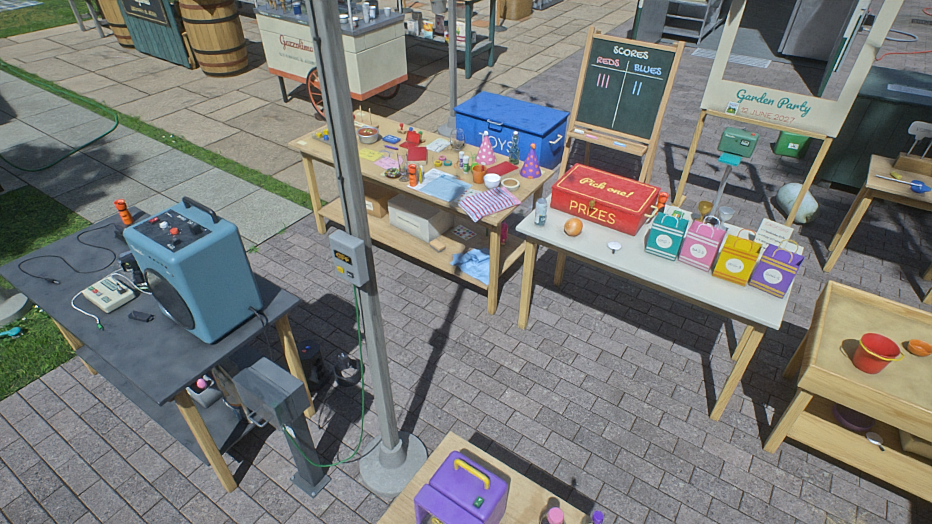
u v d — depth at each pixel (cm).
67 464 231.0
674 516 214.2
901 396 194.6
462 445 169.7
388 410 202.8
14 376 266.2
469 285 323.7
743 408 254.9
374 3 465.9
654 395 260.5
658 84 343.2
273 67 517.4
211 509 215.8
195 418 189.5
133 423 247.1
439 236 329.5
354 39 438.6
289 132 490.1
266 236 361.7
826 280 329.0
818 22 614.9
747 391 262.7
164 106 534.6
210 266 174.8
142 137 478.6
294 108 533.1
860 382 192.9
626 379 268.0
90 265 224.3
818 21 614.4
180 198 399.0
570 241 239.2
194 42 573.3
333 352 281.2
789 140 447.5
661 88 343.1
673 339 289.7
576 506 217.2
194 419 189.3
